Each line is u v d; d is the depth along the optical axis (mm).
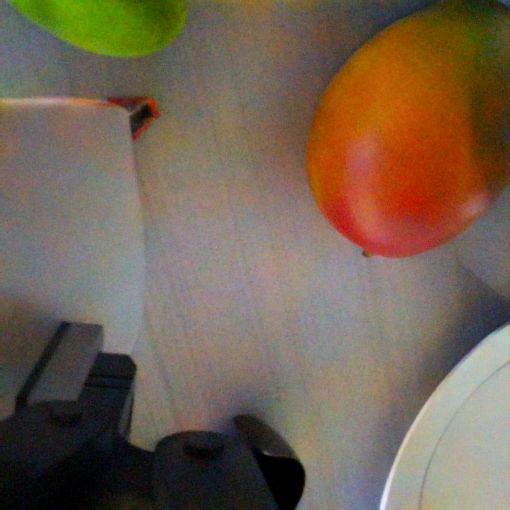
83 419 122
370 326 600
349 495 644
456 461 684
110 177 168
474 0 478
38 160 153
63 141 159
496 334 640
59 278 161
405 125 452
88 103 165
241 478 114
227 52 478
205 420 551
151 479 120
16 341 155
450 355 653
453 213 476
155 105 460
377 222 470
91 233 166
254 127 502
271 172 518
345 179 463
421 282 612
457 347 654
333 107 468
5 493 100
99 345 161
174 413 537
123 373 153
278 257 540
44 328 160
